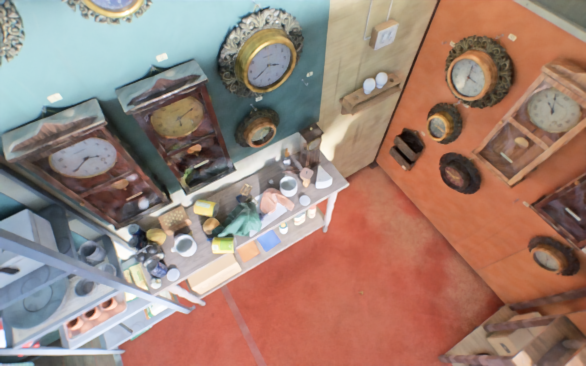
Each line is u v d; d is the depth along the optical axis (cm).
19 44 70.4
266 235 214.6
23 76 77.4
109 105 95.6
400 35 149.8
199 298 195.5
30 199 108.0
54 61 78.5
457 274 219.3
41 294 128.4
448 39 150.5
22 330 123.7
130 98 87.4
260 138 144.3
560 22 106.4
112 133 92.4
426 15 148.7
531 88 117.4
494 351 185.1
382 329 202.8
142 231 147.3
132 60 88.8
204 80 93.1
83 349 165.0
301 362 194.4
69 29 75.0
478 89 142.6
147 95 89.2
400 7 134.4
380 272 221.0
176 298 193.8
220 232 151.2
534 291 179.3
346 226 238.7
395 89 166.1
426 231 235.5
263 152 164.0
